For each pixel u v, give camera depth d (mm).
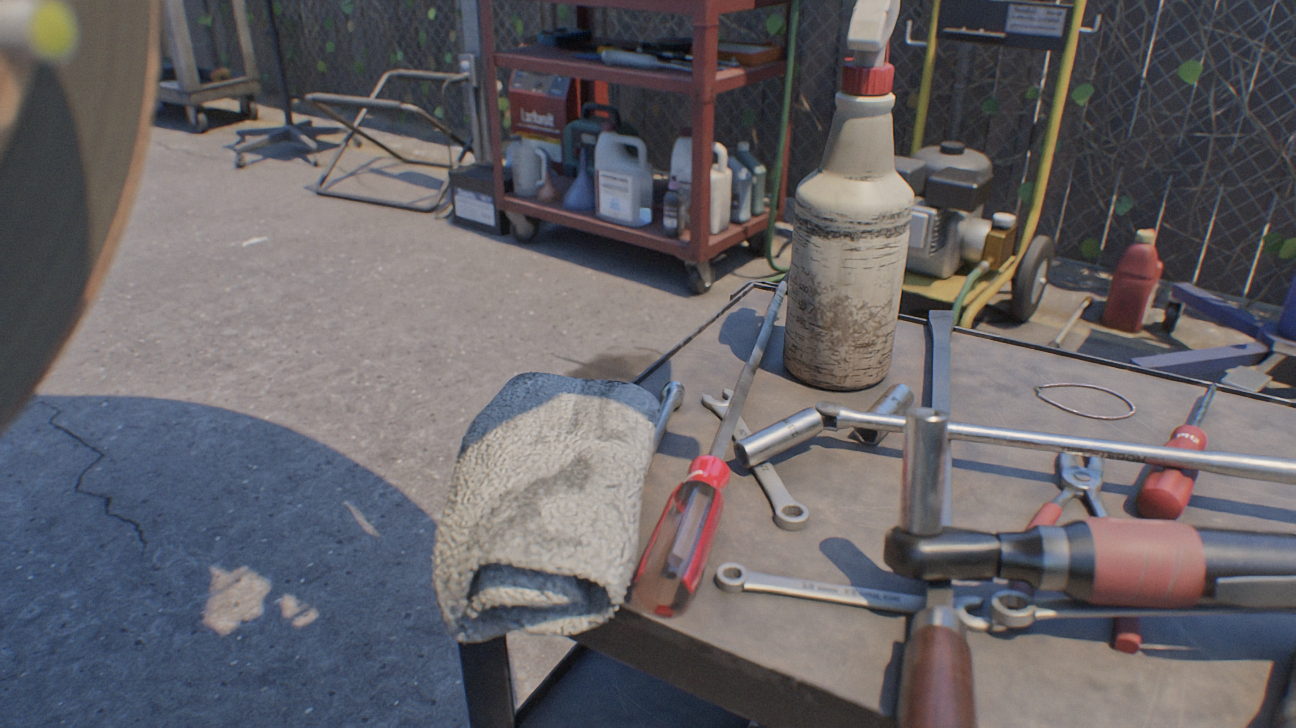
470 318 2608
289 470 1926
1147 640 470
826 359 692
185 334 2516
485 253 3071
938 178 2210
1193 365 2040
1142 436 647
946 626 434
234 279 2873
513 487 499
